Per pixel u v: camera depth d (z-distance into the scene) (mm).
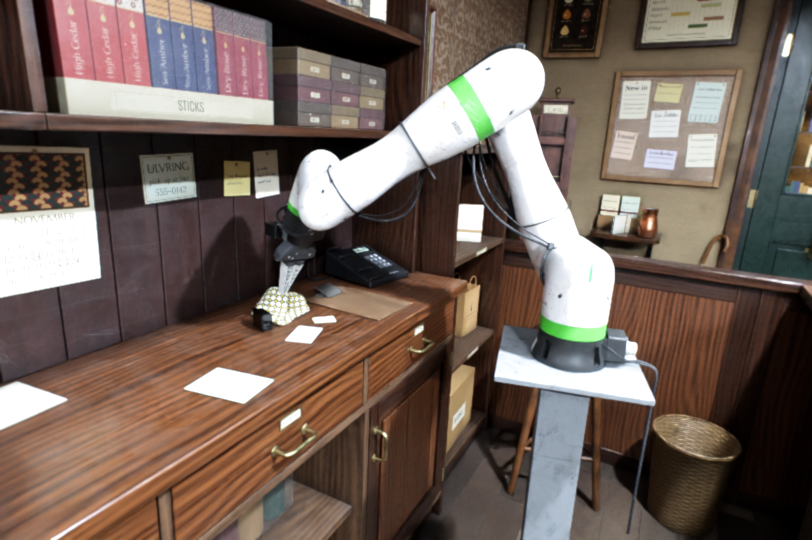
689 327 1978
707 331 1952
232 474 861
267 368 1004
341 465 1318
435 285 1602
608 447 2227
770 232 2916
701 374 1994
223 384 931
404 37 1447
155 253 1124
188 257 1202
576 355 1040
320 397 1058
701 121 2910
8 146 852
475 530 1831
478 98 924
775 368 1876
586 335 1032
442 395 1710
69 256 964
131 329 1103
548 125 2928
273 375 977
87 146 962
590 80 3141
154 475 692
